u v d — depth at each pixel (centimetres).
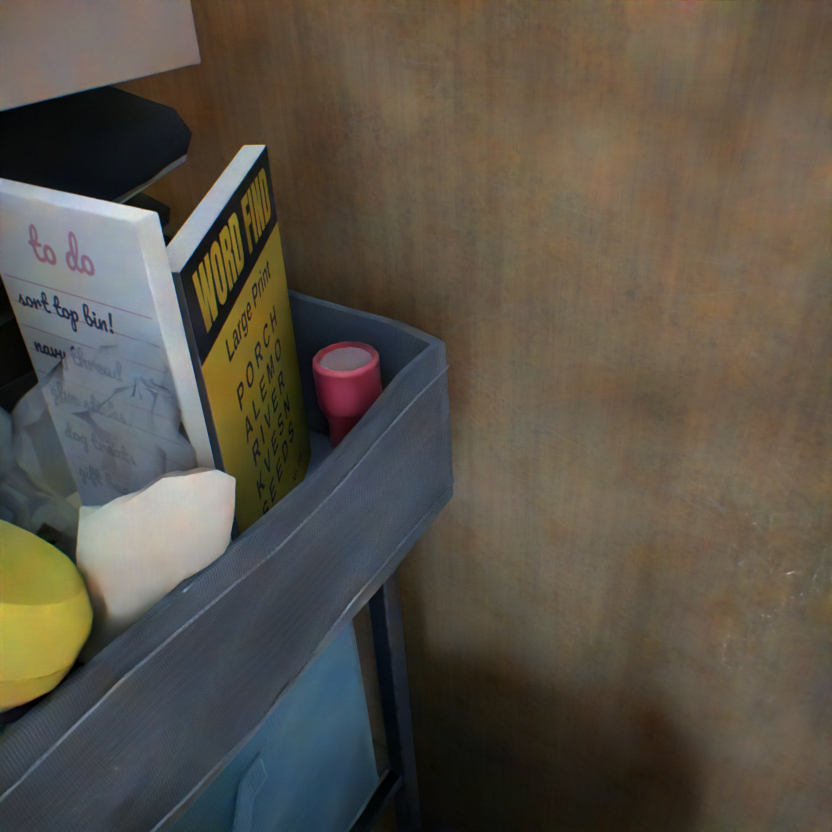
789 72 30.6
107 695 24.3
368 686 77.2
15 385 34.7
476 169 40.6
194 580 26.6
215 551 27.0
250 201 32.8
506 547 54.8
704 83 32.5
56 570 24.2
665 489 44.5
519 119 37.9
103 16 28.8
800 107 31.0
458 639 64.1
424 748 77.4
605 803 64.5
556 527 51.0
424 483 39.7
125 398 27.7
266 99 46.0
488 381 47.7
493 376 47.3
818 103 30.6
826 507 39.4
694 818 58.8
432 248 44.8
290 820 49.4
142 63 30.7
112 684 24.8
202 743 28.7
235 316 30.8
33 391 35.5
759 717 49.6
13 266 27.2
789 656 45.7
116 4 29.1
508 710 65.4
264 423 35.2
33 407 35.7
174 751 27.2
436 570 60.8
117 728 25.1
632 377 41.9
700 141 33.8
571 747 63.0
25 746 22.2
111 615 26.0
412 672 71.0
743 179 33.6
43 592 22.5
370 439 33.5
